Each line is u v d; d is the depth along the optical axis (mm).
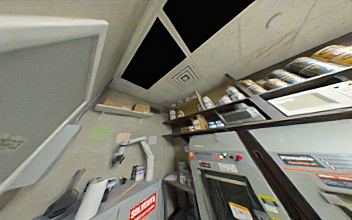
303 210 668
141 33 783
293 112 722
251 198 516
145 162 1265
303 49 1085
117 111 1248
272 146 613
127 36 647
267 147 625
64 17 166
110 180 804
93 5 209
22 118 228
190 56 1045
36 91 216
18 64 148
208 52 1016
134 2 401
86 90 563
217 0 631
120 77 1282
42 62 184
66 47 216
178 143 1835
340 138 475
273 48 1037
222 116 1155
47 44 171
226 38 885
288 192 743
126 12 390
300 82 771
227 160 720
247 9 688
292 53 1128
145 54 976
